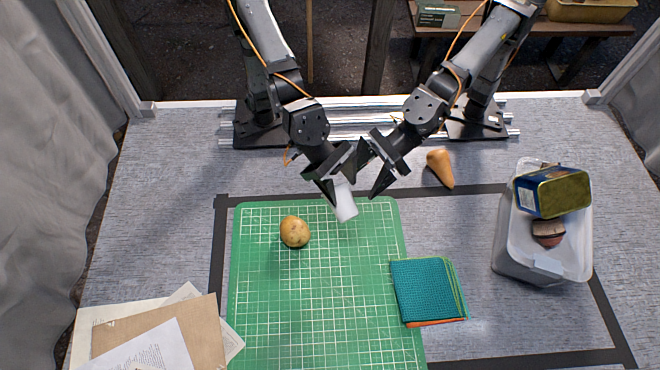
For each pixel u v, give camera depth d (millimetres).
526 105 1261
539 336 881
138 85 2197
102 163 1057
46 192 838
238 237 984
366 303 906
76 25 902
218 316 879
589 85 2530
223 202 1039
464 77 724
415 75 2512
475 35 759
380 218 1025
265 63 695
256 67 931
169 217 1011
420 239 999
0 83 705
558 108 1259
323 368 831
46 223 807
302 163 1114
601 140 1193
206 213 1020
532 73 2568
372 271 948
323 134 661
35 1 814
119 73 1045
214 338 853
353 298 911
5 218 699
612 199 1081
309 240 986
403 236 999
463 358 852
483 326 889
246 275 933
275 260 955
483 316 901
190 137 1151
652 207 1071
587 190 796
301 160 1119
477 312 905
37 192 809
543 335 882
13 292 697
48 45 868
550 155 1156
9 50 739
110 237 977
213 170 1092
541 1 1987
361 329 875
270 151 1133
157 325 864
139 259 949
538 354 860
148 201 1034
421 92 679
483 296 926
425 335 875
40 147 815
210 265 946
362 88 2360
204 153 1122
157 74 2463
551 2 2094
